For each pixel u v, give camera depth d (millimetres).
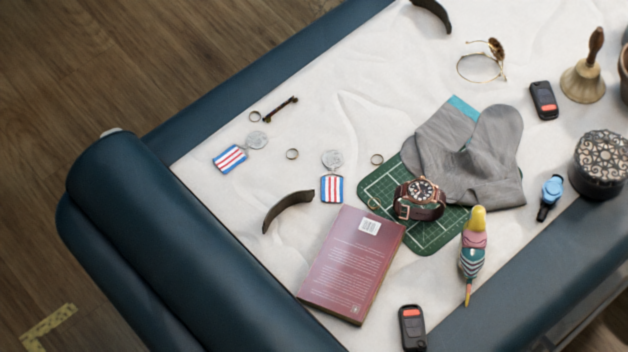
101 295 2459
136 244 1654
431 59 1896
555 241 1716
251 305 1575
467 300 1652
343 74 1882
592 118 1831
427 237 1715
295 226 1730
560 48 1908
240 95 1865
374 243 1689
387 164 1784
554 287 1676
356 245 1688
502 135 1809
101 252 1713
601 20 1942
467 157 1756
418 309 1639
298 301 1630
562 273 1688
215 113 1846
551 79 1874
